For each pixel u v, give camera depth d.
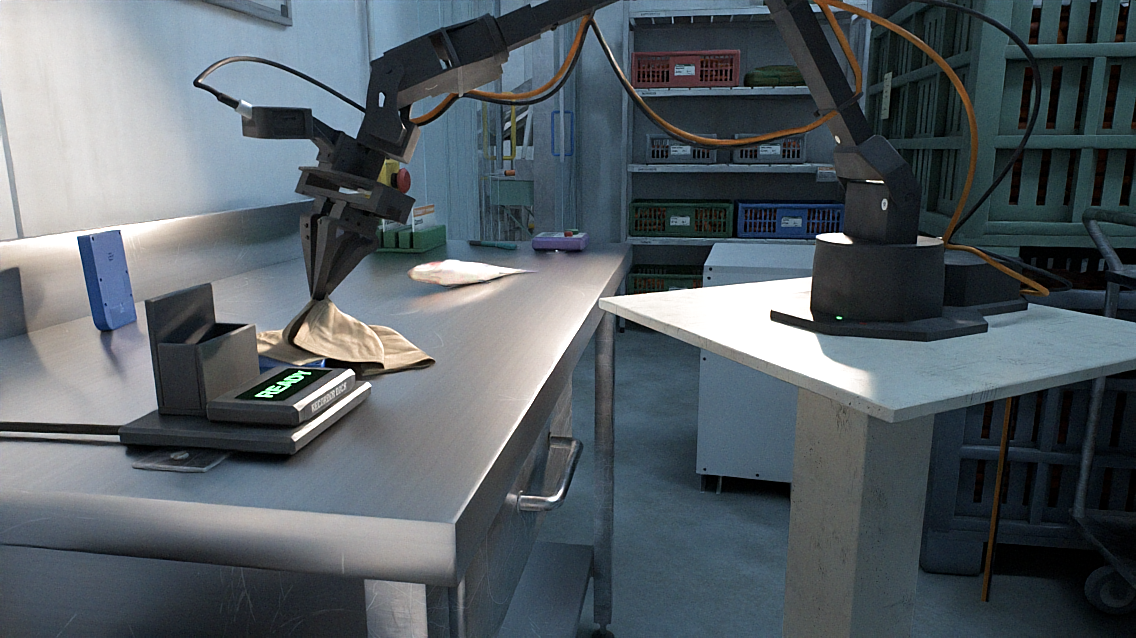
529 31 0.674
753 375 2.290
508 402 0.577
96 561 0.542
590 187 4.846
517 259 1.322
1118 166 1.698
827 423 0.797
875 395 0.538
